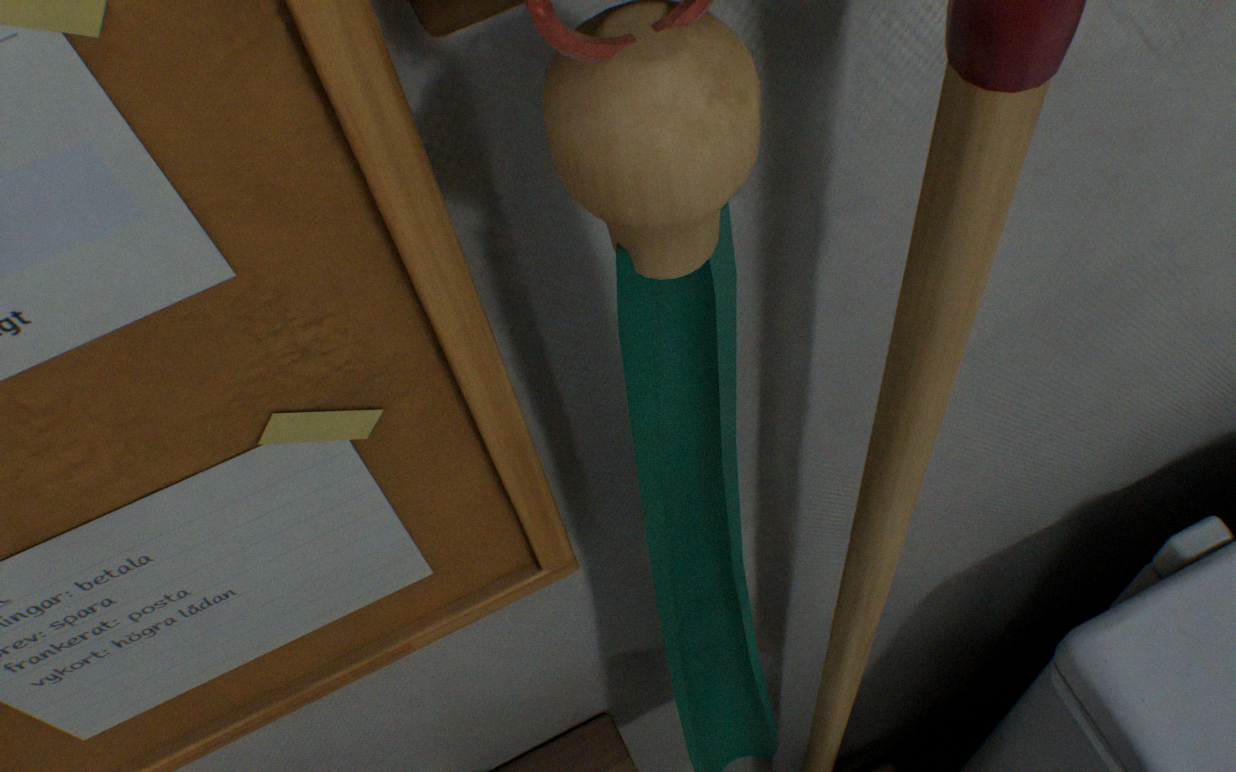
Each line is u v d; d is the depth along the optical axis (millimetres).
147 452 285
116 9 190
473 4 216
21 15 183
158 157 217
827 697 693
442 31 218
